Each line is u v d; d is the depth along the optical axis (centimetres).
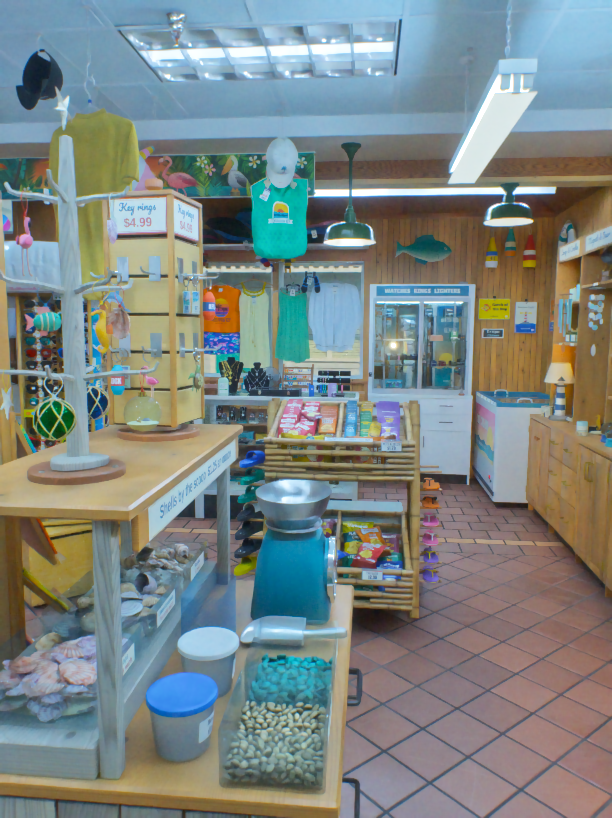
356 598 310.8
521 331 619.2
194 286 132.4
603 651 294.2
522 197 587.1
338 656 125.2
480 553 424.1
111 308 133.6
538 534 464.4
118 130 249.5
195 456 118.3
